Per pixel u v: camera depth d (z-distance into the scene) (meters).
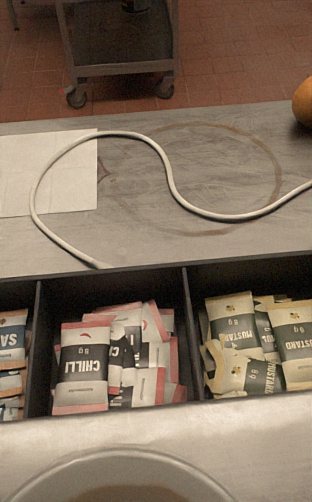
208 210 0.598
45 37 2.797
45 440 0.273
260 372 0.425
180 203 0.602
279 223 0.581
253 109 0.732
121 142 0.689
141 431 0.274
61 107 2.343
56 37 2.793
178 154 0.669
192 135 0.695
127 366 0.429
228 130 0.700
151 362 0.435
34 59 2.641
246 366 0.428
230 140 0.685
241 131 0.698
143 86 2.440
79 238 0.574
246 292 0.476
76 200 0.615
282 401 0.283
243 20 2.863
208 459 0.263
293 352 0.424
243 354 0.437
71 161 0.664
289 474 0.257
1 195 0.624
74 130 0.708
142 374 0.425
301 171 0.640
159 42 2.311
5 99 2.400
